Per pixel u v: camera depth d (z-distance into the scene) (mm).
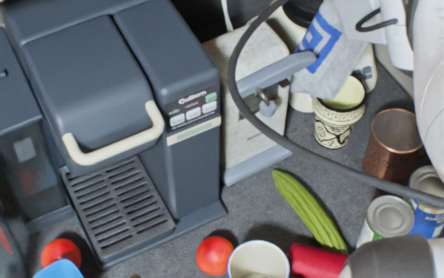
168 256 1053
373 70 1212
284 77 977
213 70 856
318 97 1086
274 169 1146
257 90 956
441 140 389
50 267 934
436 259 330
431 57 444
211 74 855
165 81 843
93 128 826
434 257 331
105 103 826
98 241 1045
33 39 891
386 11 655
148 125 864
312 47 1030
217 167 1014
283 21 1167
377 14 790
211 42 1000
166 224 1039
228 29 1191
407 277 320
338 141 1148
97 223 1040
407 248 336
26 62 869
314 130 1194
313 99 1116
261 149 1132
